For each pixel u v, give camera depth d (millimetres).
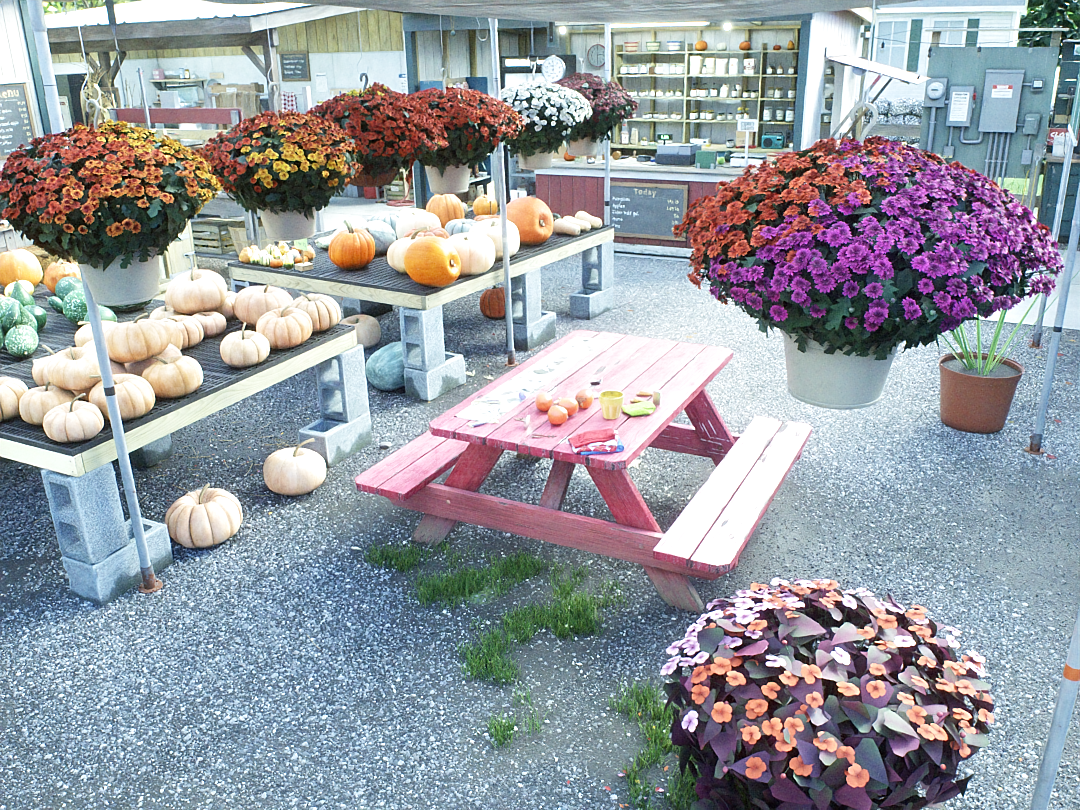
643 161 9702
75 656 3546
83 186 2961
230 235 9345
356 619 3742
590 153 7177
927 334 2052
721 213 2126
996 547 4139
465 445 4396
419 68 10476
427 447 4384
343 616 3767
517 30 12152
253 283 6663
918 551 4127
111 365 4088
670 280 8774
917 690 2381
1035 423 5011
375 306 7803
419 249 5727
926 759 2328
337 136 4206
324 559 4183
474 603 3835
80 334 4644
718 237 2040
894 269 1945
